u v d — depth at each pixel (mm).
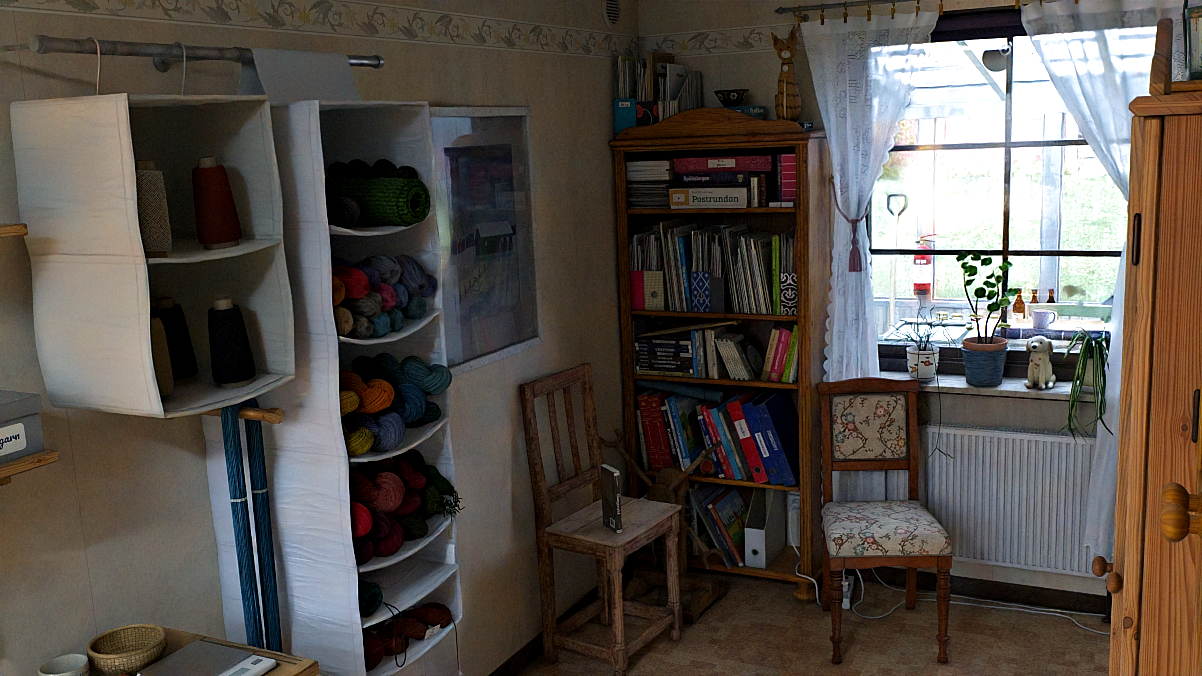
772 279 4124
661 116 4128
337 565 2374
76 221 1937
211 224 2104
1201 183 1275
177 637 2327
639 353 4341
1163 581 1371
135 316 1915
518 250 3641
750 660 3782
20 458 1898
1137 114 1287
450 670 3419
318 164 2202
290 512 2382
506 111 3509
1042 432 3934
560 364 3955
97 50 1946
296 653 2473
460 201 3338
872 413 3959
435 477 2621
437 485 2616
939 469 4095
